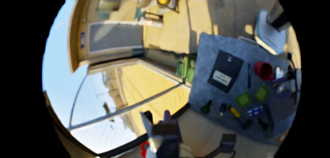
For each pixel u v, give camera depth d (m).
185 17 1.242
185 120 0.482
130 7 1.599
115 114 0.516
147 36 2.316
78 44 0.826
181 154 0.052
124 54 2.168
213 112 0.457
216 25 0.915
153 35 2.076
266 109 0.159
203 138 0.338
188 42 1.376
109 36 1.606
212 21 0.934
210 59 0.410
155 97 0.863
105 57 1.692
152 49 2.255
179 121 0.472
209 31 1.035
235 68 0.303
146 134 0.320
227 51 0.326
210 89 0.450
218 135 0.338
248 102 0.264
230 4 0.580
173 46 1.659
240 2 0.431
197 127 0.423
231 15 0.670
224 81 0.362
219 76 0.379
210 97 0.459
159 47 2.003
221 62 0.354
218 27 0.905
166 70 1.557
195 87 0.530
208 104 0.420
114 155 0.143
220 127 0.397
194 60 0.988
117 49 1.971
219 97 0.412
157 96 0.884
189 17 1.186
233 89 0.340
